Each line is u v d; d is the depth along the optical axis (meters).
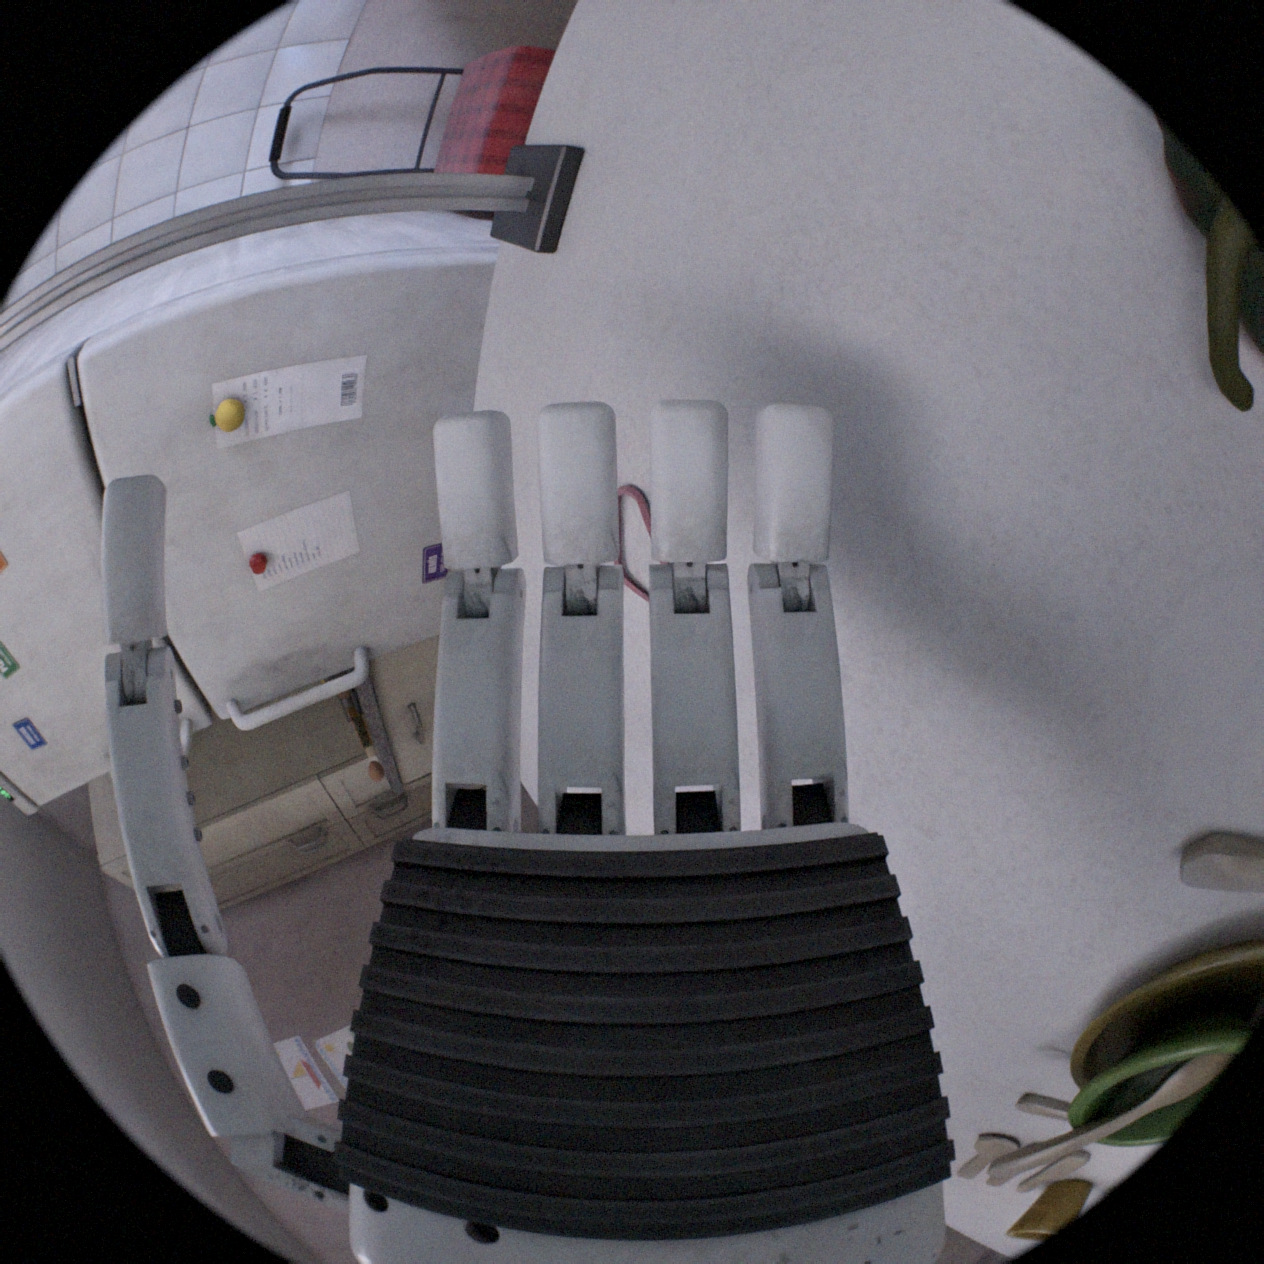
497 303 0.251
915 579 0.134
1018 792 0.122
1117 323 0.062
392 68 0.350
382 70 0.343
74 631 0.307
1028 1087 0.118
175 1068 0.671
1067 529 0.093
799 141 0.097
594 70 0.126
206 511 0.393
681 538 0.091
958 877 0.145
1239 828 0.055
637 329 0.181
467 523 0.089
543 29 0.443
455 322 0.451
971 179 0.070
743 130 0.106
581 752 0.086
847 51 0.064
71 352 0.159
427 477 0.587
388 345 0.422
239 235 0.106
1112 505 0.081
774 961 0.053
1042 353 0.082
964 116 0.058
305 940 1.374
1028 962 0.123
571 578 0.096
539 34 0.453
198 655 0.494
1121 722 0.091
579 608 0.097
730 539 0.185
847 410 0.131
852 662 0.160
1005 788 0.125
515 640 0.096
